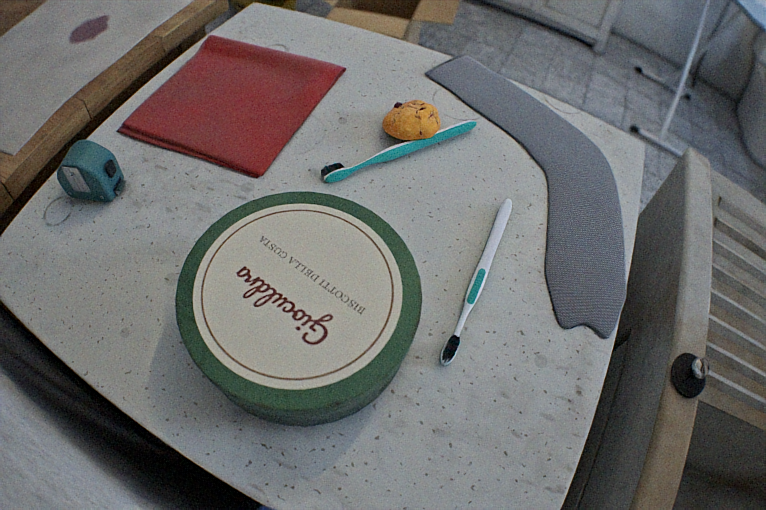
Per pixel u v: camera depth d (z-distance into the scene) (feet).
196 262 1.092
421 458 1.087
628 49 7.481
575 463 1.091
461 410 1.157
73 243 1.320
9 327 3.154
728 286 1.640
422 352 1.233
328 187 1.493
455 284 1.345
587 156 1.654
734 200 1.717
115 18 1.992
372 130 1.641
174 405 1.102
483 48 6.768
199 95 1.680
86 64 1.770
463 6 7.495
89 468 1.021
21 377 1.519
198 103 1.655
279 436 1.091
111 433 2.214
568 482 1.064
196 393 1.126
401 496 1.035
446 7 5.471
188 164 1.511
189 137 1.553
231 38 1.920
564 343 1.270
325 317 1.044
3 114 1.595
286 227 1.159
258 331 1.014
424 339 1.253
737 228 1.688
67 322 1.182
